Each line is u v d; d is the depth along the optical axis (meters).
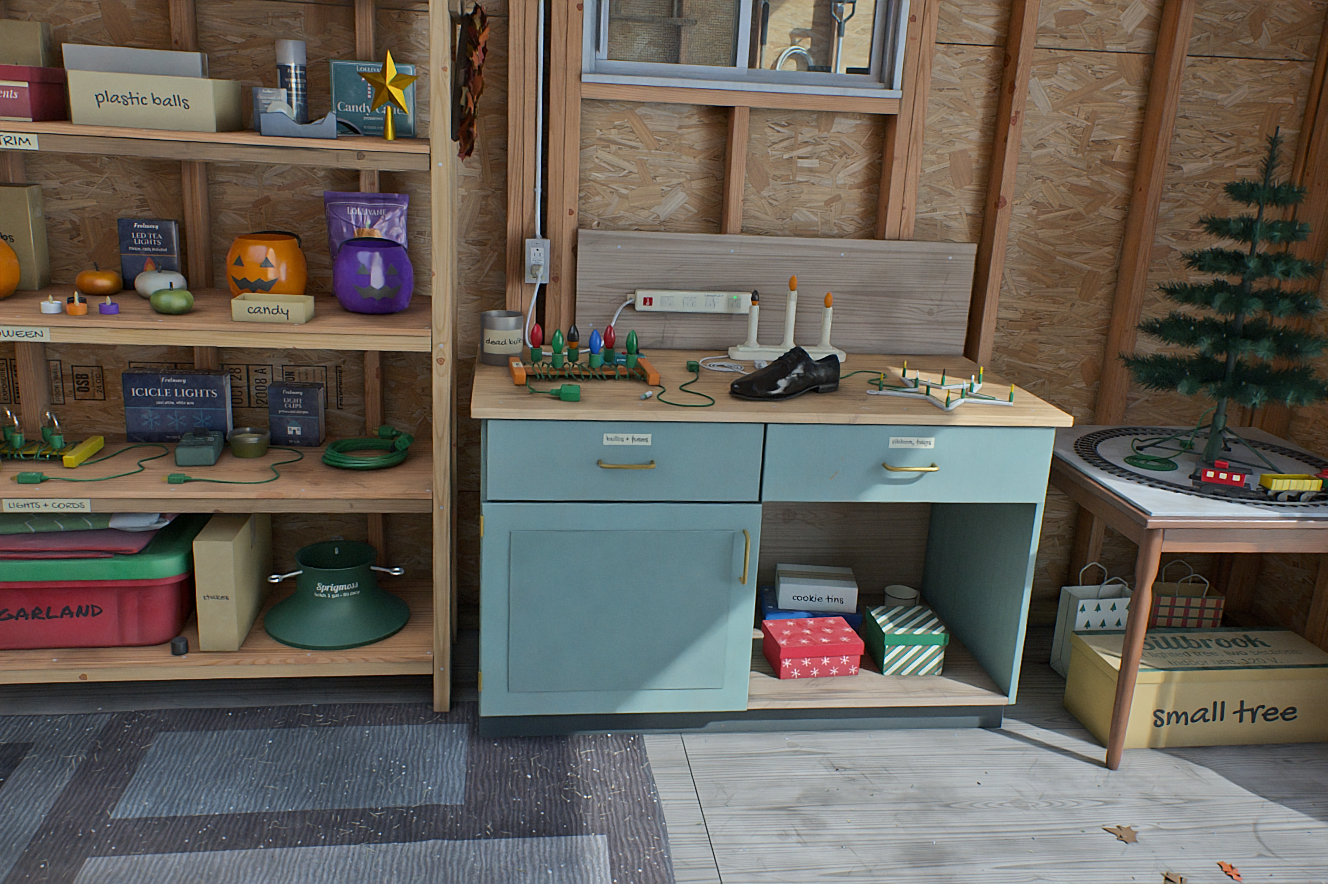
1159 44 3.029
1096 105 3.068
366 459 2.692
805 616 2.972
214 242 2.881
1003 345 3.226
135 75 2.358
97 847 2.200
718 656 2.567
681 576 2.500
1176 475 2.719
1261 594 3.423
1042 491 2.557
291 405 2.831
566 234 2.897
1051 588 3.465
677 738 2.673
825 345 2.940
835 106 2.893
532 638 2.496
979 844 2.345
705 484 2.450
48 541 2.581
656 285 2.941
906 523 3.221
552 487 2.408
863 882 2.209
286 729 2.624
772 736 2.703
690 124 2.947
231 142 2.317
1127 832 2.412
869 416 2.444
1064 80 3.039
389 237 2.770
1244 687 2.742
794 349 2.561
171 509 2.515
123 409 2.968
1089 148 3.099
